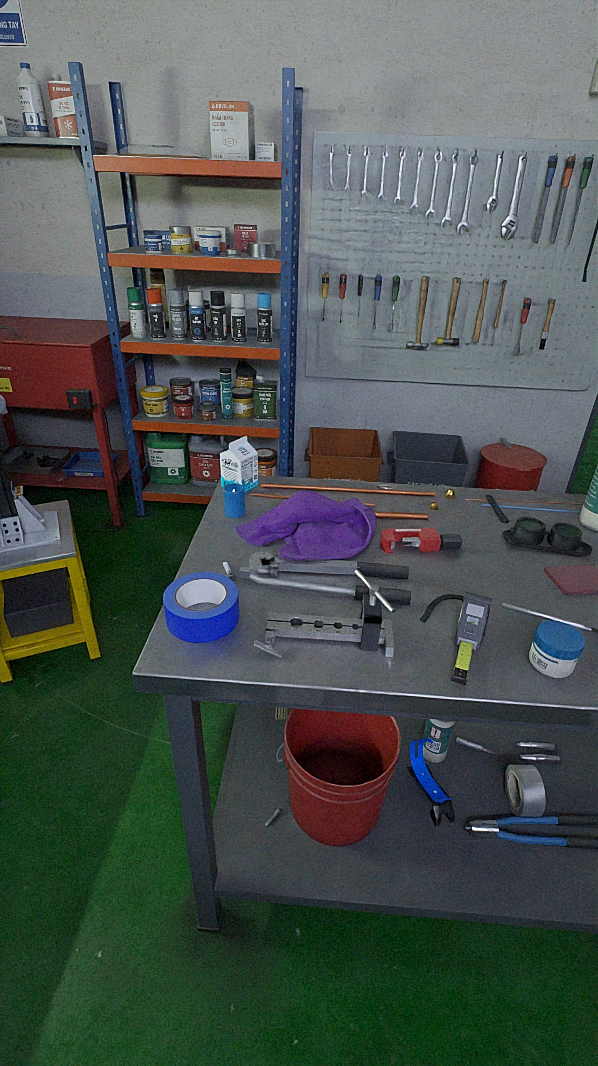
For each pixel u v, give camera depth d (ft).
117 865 4.403
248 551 3.342
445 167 7.273
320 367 8.810
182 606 2.639
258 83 7.023
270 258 7.019
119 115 7.295
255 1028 3.570
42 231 8.126
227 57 6.906
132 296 7.467
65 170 7.688
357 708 2.487
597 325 8.183
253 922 4.089
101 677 6.089
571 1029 3.616
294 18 6.665
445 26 6.608
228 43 6.833
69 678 6.062
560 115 6.981
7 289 8.606
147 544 8.402
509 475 8.419
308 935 4.028
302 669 2.524
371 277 8.050
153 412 8.326
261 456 8.672
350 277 8.070
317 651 2.627
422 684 2.469
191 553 3.304
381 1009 3.674
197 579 2.827
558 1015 3.677
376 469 8.384
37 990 3.703
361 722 4.312
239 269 7.020
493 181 7.318
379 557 3.332
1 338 7.376
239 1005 3.668
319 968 3.858
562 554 3.425
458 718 2.644
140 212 7.902
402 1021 3.624
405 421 9.303
